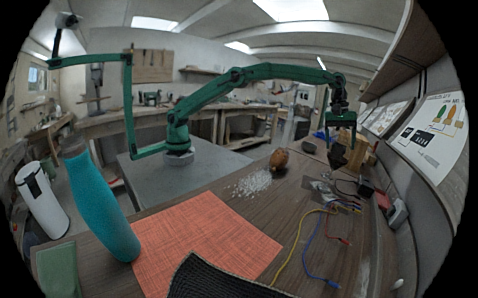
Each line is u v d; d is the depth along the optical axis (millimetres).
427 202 123
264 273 207
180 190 491
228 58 2306
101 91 1120
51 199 467
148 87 1577
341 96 319
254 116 3393
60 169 1199
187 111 534
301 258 233
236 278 193
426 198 134
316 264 213
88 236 178
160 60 1511
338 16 959
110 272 137
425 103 164
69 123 2130
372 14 548
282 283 184
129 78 382
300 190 470
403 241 157
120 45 1040
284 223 332
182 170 613
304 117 9727
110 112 1069
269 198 425
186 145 641
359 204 354
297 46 2494
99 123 829
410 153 186
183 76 1883
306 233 298
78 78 2165
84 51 1494
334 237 259
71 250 118
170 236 261
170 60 1611
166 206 343
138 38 1157
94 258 143
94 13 689
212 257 233
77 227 661
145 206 385
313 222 331
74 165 96
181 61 1748
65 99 2041
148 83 1553
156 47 1391
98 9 660
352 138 356
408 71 263
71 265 90
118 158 615
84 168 110
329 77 316
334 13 939
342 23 1040
